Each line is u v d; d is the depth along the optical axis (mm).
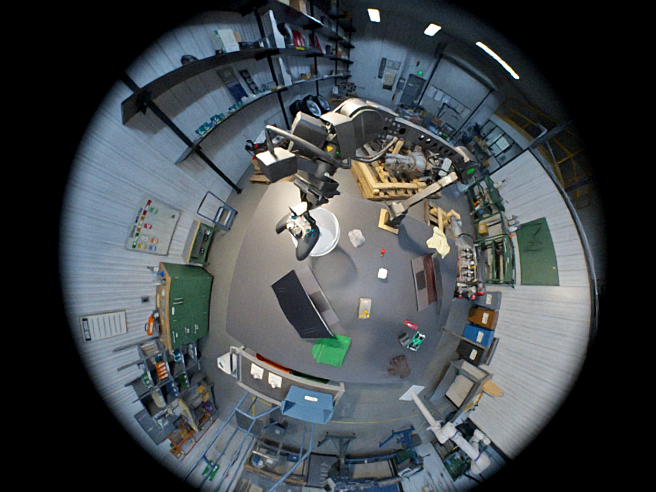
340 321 587
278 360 517
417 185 1534
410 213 1698
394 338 560
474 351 781
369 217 698
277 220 688
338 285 624
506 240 770
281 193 727
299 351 541
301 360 527
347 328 578
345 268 641
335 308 601
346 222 689
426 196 374
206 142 743
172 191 600
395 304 604
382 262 649
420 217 1692
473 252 780
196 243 1277
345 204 712
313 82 1573
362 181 1632
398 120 106
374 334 569
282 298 547
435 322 569
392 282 628
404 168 1326
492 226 1282
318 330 457
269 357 518
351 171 1829
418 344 538
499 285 929
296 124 101
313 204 226
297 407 397
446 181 274
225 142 1053
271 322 573
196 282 1029
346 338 554
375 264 647
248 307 583
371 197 1577
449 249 672
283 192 728
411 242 674
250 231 674
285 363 515
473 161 129
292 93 1439
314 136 127
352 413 948
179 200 759
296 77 1071
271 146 113
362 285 625
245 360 521
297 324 523
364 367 519
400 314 591
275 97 1198
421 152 1164
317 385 489
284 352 534
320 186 203
